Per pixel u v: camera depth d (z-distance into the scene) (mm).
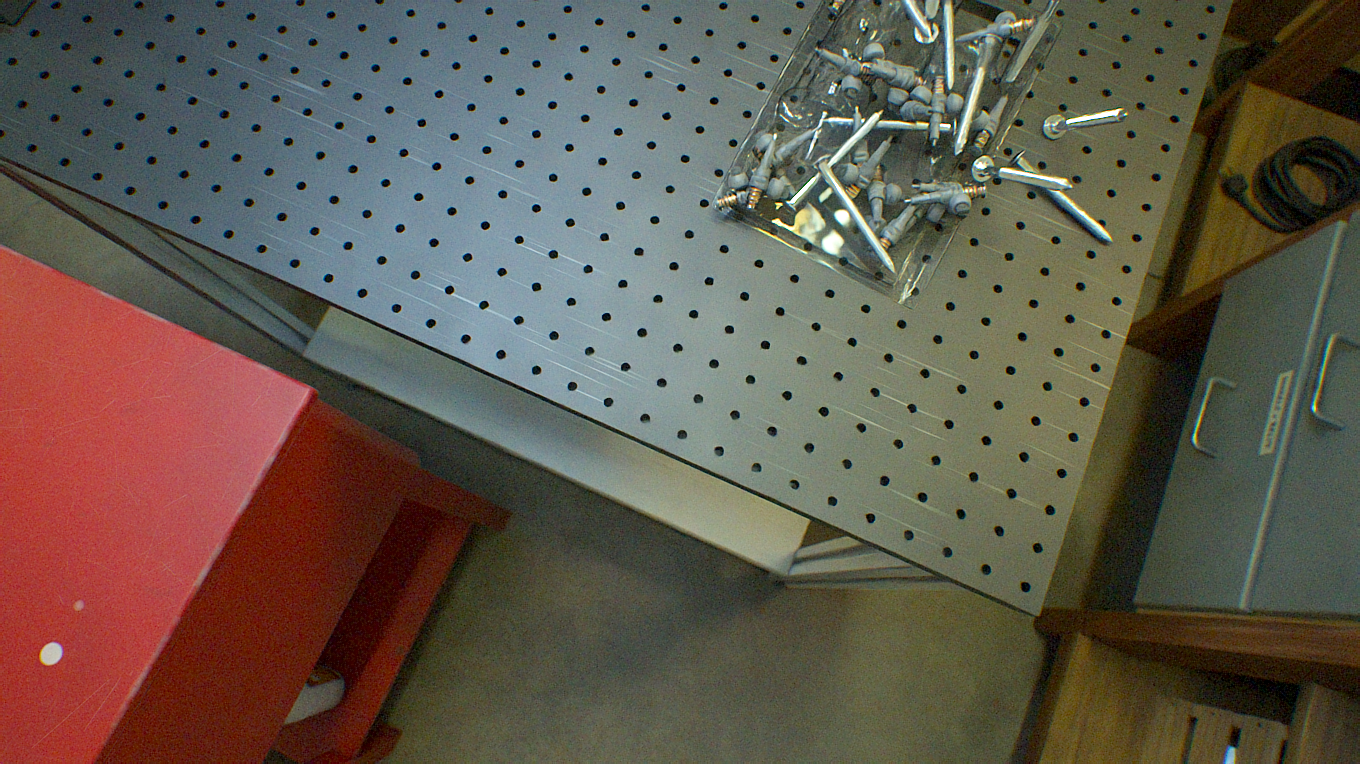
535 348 509
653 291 520
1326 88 1640
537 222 531
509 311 515
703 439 497
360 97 557
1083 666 1195
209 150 539
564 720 1309
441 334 510
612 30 569
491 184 537
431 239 526
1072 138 556
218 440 537
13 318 555
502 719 1307
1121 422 1454
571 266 523
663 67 562
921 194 517
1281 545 852
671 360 509
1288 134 1428
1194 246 1378
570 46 565
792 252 529
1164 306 1391
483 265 522
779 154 507
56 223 1504
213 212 527
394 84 554
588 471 1177
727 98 557
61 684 498
